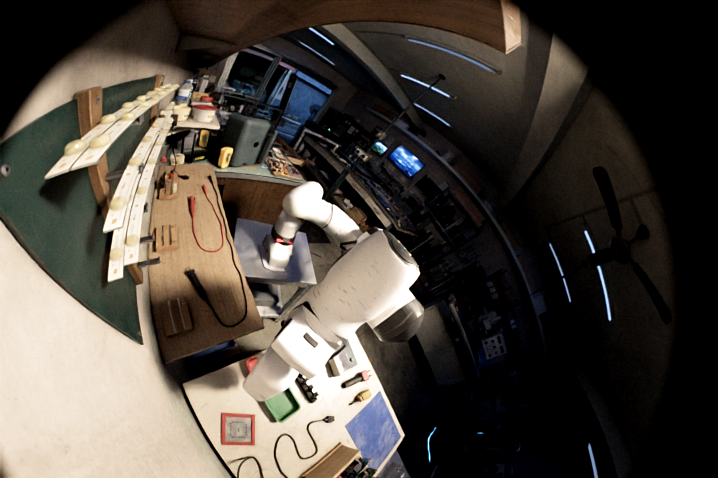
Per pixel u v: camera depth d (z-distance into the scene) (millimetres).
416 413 1849
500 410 1795
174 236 342
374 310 186
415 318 241
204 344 321
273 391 199
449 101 926
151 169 131
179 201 394
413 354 2300
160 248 311
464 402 2412
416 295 3216
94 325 68
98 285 76
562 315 1303
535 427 1667
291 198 496
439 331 1946
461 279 2940
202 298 355
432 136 2376
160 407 153
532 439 1506
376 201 1956
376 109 2579
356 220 2370
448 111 1181
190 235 387
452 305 1686
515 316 2254
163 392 190
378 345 1932
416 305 250
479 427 2401
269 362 202
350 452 375
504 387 1979
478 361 1716
